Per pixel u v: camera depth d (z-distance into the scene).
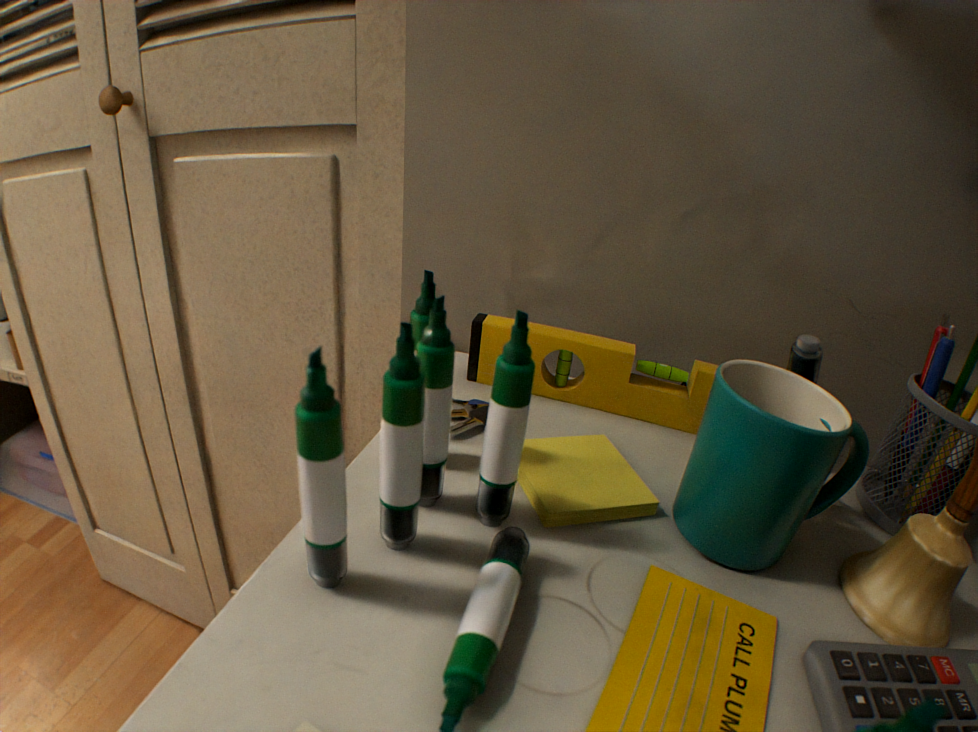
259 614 0.269
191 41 0.461
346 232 0.541
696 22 0.273
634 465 0.363
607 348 0.389
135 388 0.833
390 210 0.497
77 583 1.293
